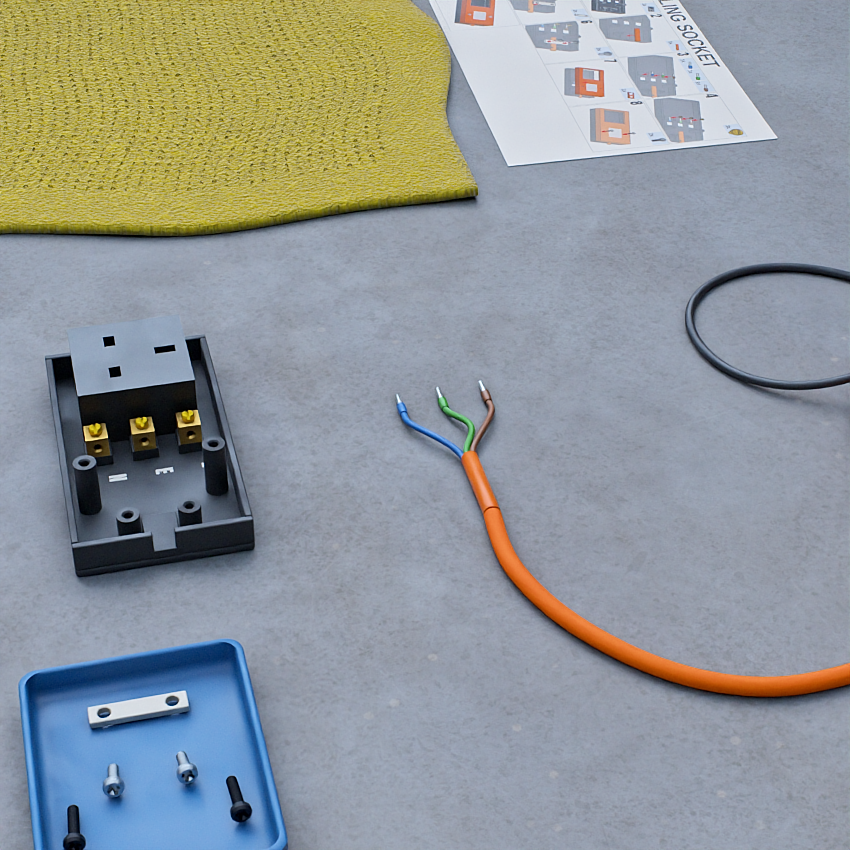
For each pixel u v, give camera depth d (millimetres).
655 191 928
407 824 610
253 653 671
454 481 748
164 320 783
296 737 639
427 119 973
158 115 977
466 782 624
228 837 601
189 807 611
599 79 1020
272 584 700
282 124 970
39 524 726
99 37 1045
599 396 794
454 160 938
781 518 732
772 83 1019
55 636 677
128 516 712
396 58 1028
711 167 947
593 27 1070
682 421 780
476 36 1060
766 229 900
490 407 781
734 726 645
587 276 867
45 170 932
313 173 930
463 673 664
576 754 634
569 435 772
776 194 926
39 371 805
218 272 867
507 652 672
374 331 830
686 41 1057
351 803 616
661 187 931
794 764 631
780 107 997
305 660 668
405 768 629
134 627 681
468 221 904
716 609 691
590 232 897
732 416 783
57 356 786
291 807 615
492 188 929
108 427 754
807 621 686
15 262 872
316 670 664
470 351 819
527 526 727
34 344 820
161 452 755
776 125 982
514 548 717
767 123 983
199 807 611
